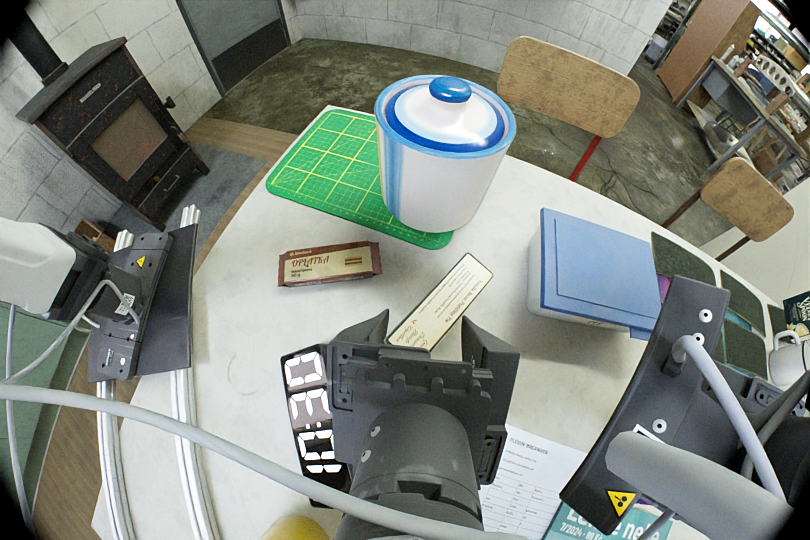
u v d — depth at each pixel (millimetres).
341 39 2064
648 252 274
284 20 1804
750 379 98
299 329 282
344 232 335
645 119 1880
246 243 323
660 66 2630
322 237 331
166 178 1051
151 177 971
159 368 225
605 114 519
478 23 1595
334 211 345
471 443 125
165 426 64
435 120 227
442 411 122
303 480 63
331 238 331
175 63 1177
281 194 354
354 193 358
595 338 288
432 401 124
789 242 454
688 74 1908
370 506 57
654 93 2235
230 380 253
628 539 177
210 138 1456
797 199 424
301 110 1565
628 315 238
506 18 1483
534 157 1460
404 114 234
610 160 1527
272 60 1915
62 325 699
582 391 262
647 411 82
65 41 518
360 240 331
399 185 271
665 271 325
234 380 253
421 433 102
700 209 1434
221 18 1287
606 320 238
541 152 1486
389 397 126
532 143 1516
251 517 193
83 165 627
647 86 2294
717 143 1551
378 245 329
